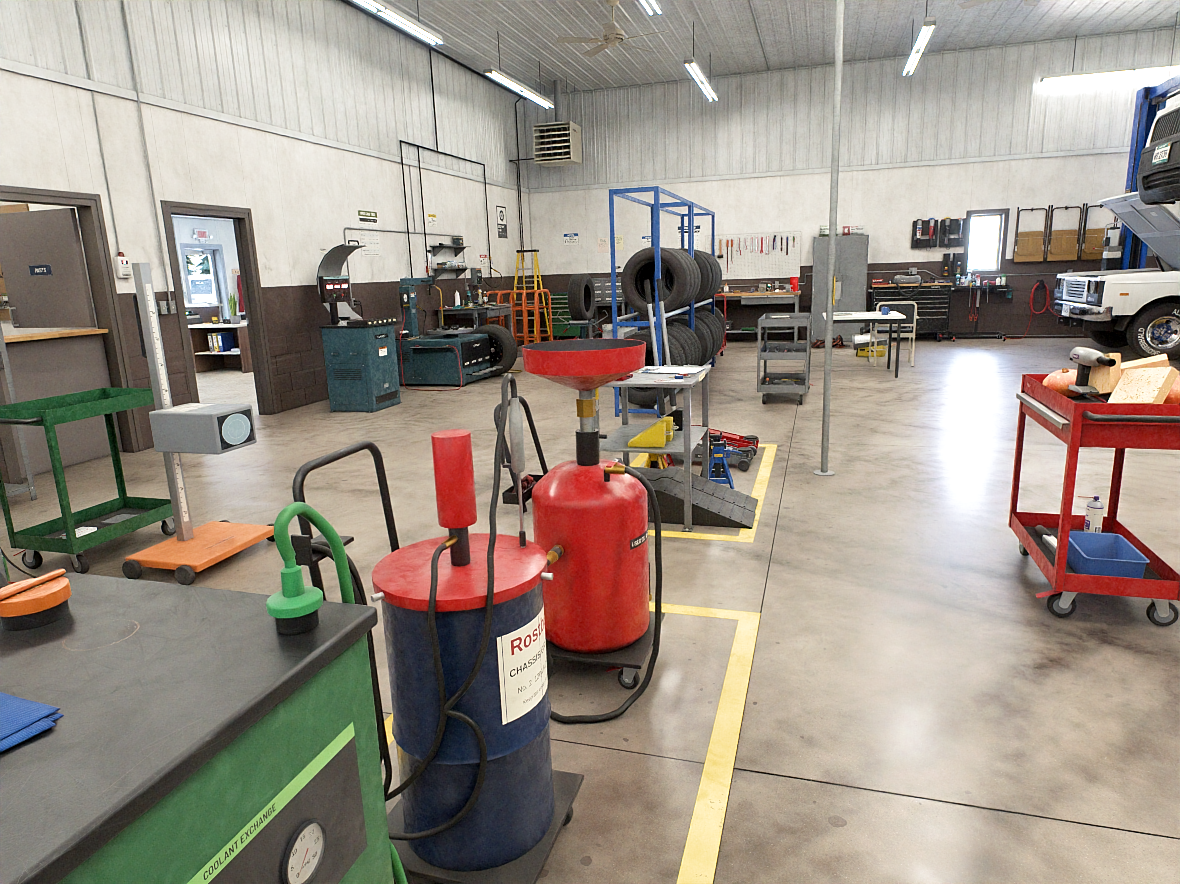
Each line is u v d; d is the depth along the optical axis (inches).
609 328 569.30
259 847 28.58
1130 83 453.60
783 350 321.15
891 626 113.79
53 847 20.64
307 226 331.88
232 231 629.27
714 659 106.07
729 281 548.31
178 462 148.83
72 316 243.43
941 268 505.79
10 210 265.51
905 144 495.46
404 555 67.29
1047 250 483.66
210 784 26.15
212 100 278.43
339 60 349.83
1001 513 161.98
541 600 65.02
